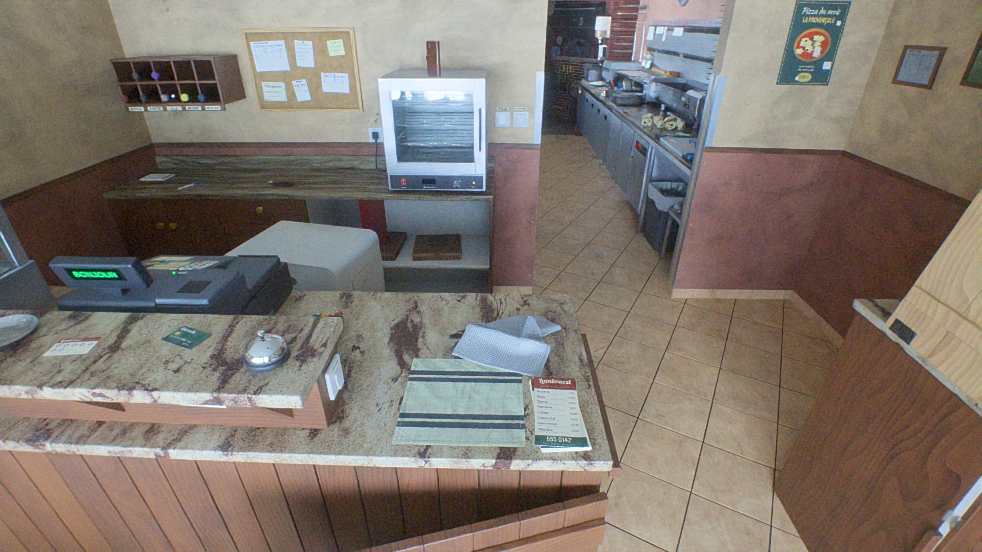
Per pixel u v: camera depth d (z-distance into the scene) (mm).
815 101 2574
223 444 949
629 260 3729
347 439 966
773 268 3099
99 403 913
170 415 983
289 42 2472
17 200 1947
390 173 2352
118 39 2474
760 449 2074
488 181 2586
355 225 2985
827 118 2617
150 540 1175
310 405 957
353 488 1044
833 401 1558
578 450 945
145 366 860
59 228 2159
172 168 2817
